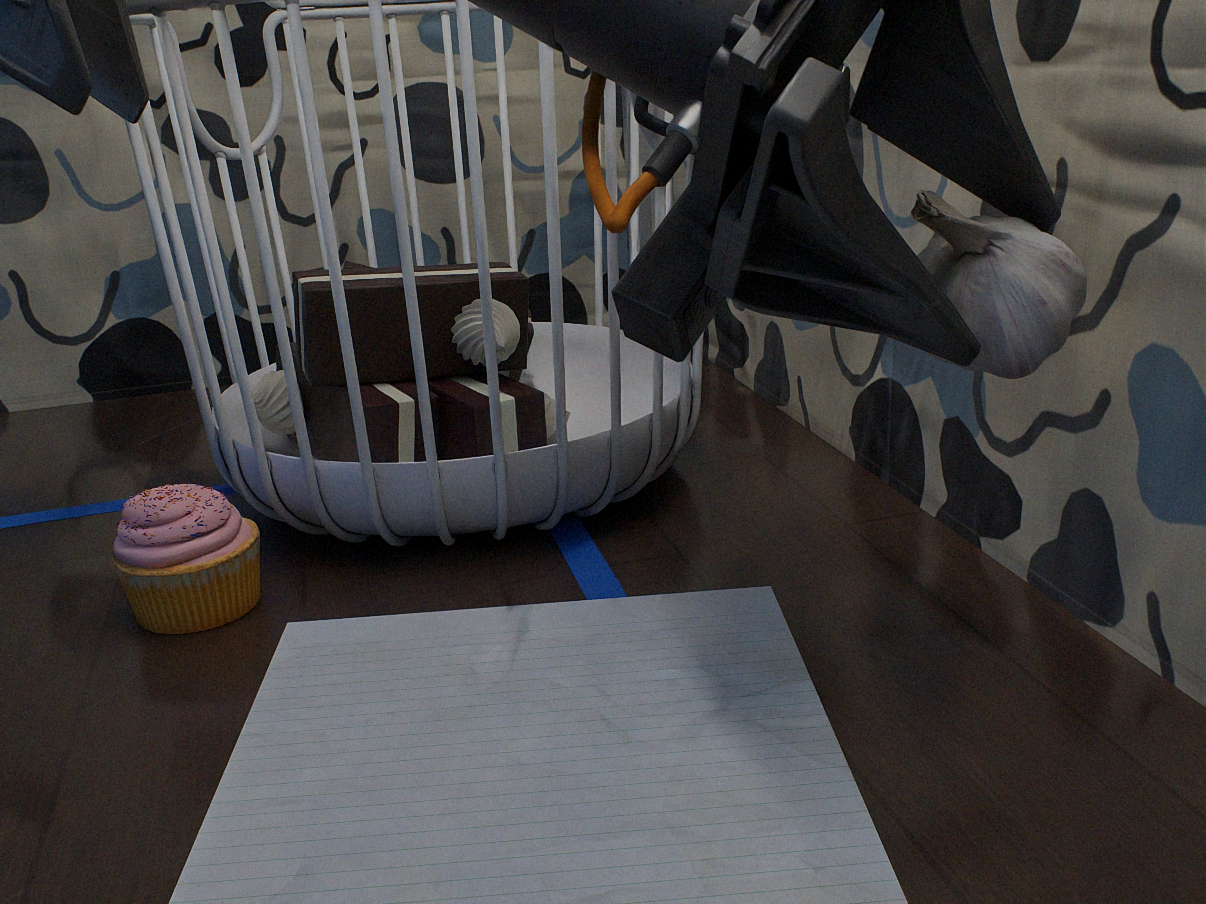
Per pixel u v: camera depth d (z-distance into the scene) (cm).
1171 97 36.4
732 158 36.0
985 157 35.8
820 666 42.8
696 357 59.5
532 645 45.5
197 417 77.4
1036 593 47.2
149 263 80.6
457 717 40.9
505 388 59.3
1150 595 40.8
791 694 41.1
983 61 33.1
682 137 32.0
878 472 60.1
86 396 82.4
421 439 58.9
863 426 61.1
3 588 53.3
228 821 35.9
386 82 43.4
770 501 58.1
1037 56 42.6
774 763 37.2
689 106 32.2
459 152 71.9
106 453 71.3
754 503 57.9
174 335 82.6
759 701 40.7
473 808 35.9
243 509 61.1
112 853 34.8
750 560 51.7
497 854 33.8
